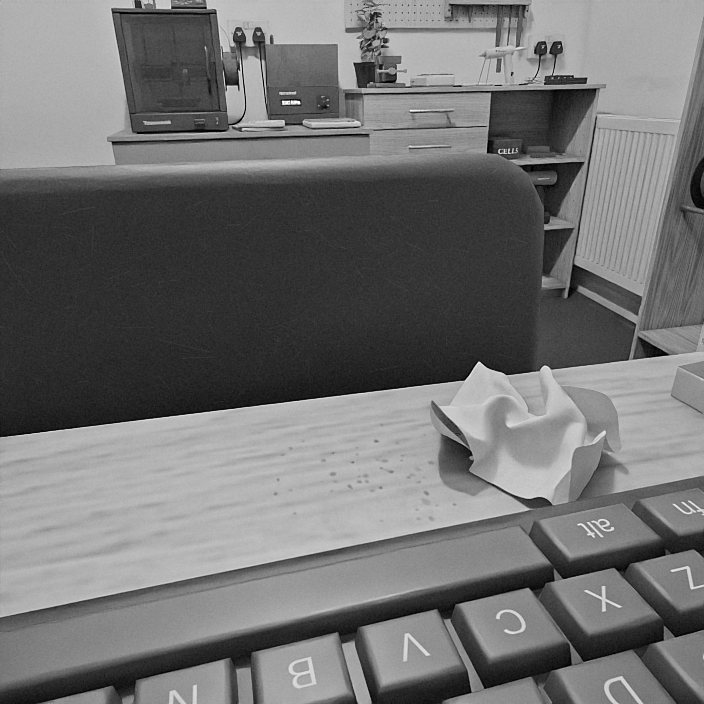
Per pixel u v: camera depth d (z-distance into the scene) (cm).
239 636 11.4
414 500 18.0
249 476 19.2
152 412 27.6
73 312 25.5
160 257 25.6
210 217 25.5
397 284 28.0
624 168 207.4
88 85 204.7
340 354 28.6
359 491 18.4
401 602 12.1
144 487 18.8
